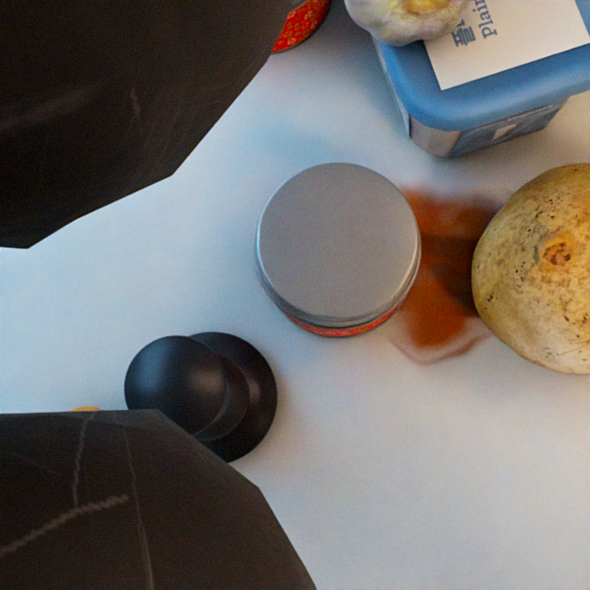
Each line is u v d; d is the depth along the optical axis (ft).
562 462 1.423
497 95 1.192
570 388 1.443
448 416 1.447
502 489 1.422
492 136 1.430
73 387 1.493
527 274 1.227
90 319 1.512
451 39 1.216
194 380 1.128
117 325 1.507
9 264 1.538
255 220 1.525
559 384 1.445
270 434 1.459
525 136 1.522
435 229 1.500
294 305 1.296
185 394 1.123
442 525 1.418
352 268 1.300
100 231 1.539
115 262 1.527
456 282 1.482
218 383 1.138
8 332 1.517
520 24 1.213
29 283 1.530
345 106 1.552
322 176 1.328
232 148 1.551
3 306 1.526
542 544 1.403
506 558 1.403
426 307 1.478
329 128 1.546
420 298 1.481
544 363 1.285
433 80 1.209
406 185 1.520
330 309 1.291
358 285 1.295
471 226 1.497
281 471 1.448
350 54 1.568
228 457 1.417
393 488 1.432
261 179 1.538
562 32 1.208
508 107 1.195
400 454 1.441
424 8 1.111
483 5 1.222
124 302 1.514
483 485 1.425
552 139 1.519
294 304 1.296
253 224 1.524
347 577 1.412
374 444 1.446
